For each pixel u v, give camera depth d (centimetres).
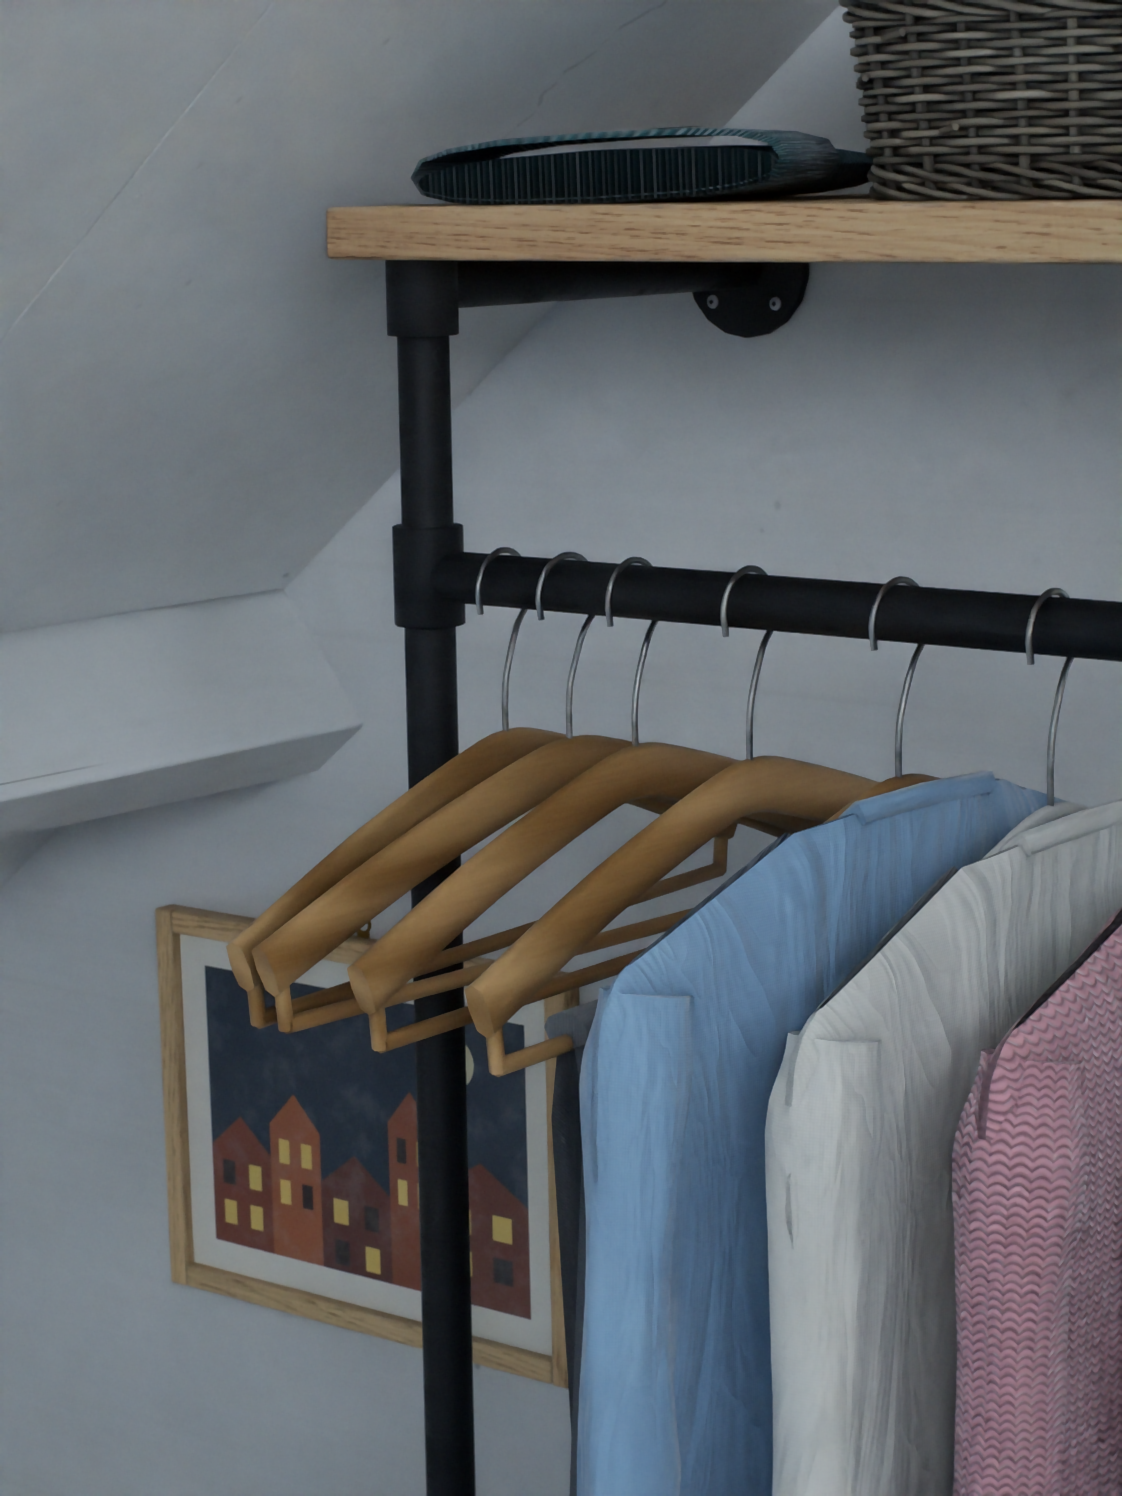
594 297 182.6
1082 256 143.4
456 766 169.0
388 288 171.4
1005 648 152.5
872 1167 138.7
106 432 185.5
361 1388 228.1
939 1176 144.5
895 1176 141.7
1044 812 152.2
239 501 204.4
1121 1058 137.4
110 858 236.1
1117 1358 139.7
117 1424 244.4
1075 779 185.9
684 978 145.8
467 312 197.8
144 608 211.3
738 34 184.4
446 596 172.8
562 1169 155.9
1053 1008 135.0
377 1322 223.7
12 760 197.2
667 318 198.9
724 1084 148.0
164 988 231.7
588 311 202.5
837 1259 138.3
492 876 158.6
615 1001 143.6
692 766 170.9
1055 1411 135.1
